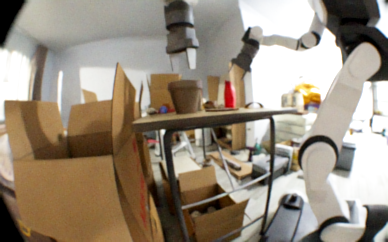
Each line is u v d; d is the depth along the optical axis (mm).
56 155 269
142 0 1234
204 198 768
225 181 1165
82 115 441
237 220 486
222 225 457
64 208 101
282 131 1876
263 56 1937
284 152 1189
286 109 356
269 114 320
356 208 169
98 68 2078
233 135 1925
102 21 1351
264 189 944
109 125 483
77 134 399
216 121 256
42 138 199
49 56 1212
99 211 138
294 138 1459
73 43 1479
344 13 111
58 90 1633
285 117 1749
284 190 863
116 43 2166
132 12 1446
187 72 2946
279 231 362
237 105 1897
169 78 801
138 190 342
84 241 90
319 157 250
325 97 311
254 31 473
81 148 408
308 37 365
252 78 1754
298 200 496
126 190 219
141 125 200
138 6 1345
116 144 219
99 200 147
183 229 317
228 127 2056
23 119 106
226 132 2560
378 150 658
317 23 321
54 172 119
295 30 2041
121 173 219
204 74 3124
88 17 1065
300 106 2049
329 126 256
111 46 2127
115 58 2221
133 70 2438
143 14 1590
